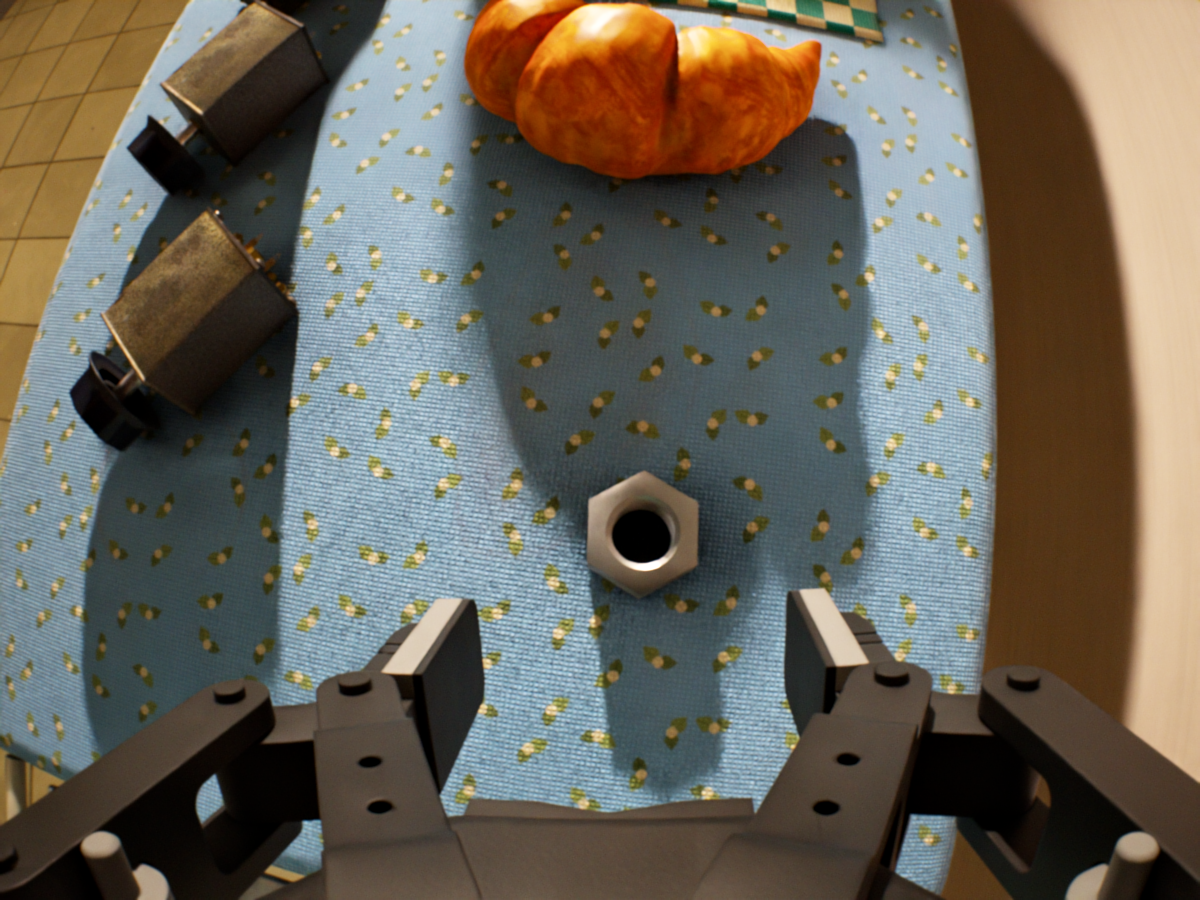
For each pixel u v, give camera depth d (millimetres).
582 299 248
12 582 229
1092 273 452
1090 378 451
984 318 246
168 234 261
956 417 236
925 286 247
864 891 52
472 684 140
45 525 234
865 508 230
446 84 272
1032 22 525
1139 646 350
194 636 224
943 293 246
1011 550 546
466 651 137
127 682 220
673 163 241
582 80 213
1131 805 58
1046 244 527
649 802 210
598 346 244
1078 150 467
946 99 268
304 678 221
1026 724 79
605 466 235
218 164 268
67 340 252
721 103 217
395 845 57
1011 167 593
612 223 255
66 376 248
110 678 221
